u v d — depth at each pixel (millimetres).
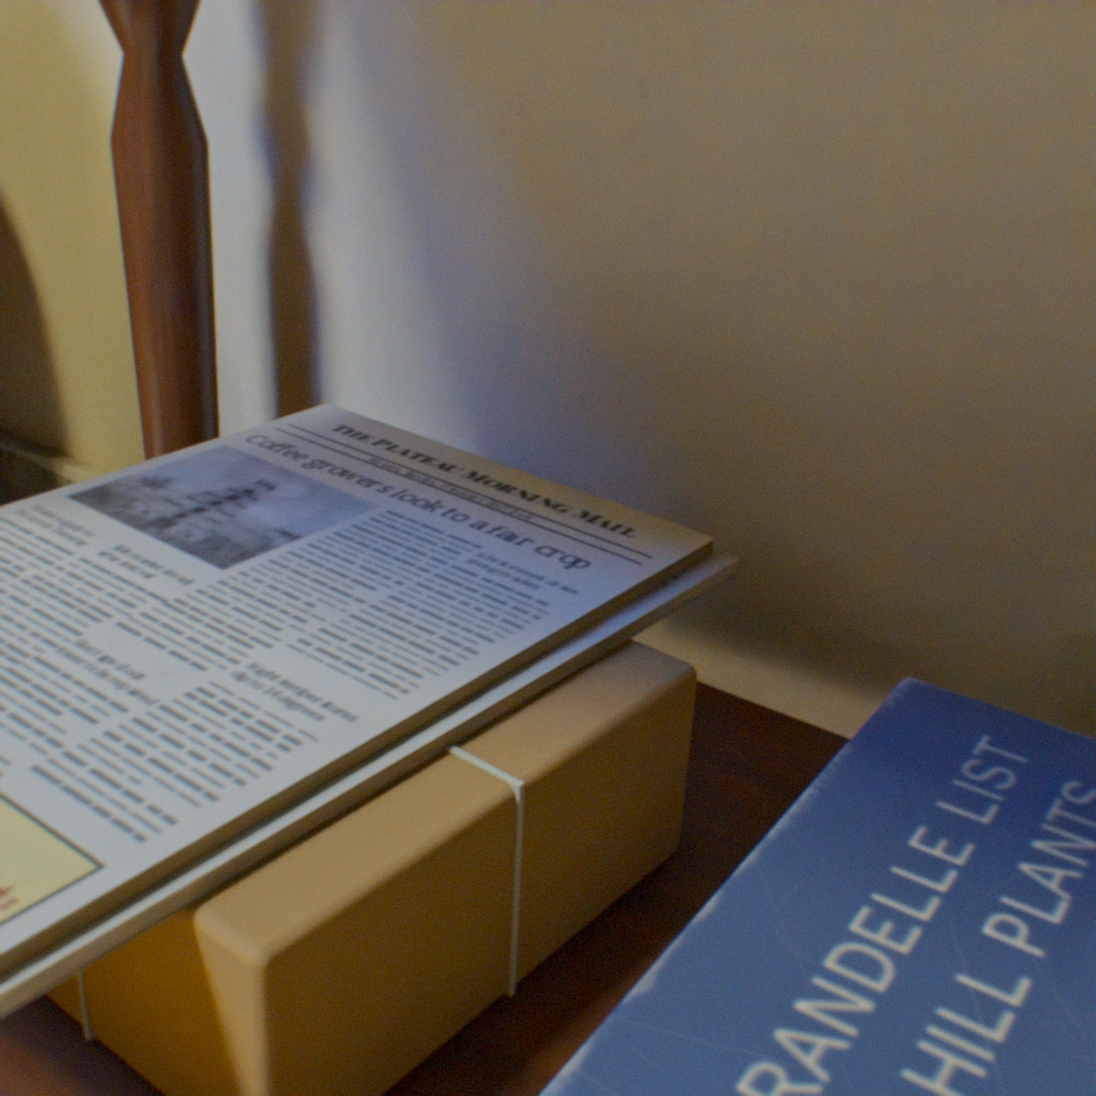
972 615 498
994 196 444
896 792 340
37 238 744
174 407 615
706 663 575
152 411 618
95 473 773
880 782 344
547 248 552
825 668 542
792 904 300
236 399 693
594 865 391
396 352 619
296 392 666
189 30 562
